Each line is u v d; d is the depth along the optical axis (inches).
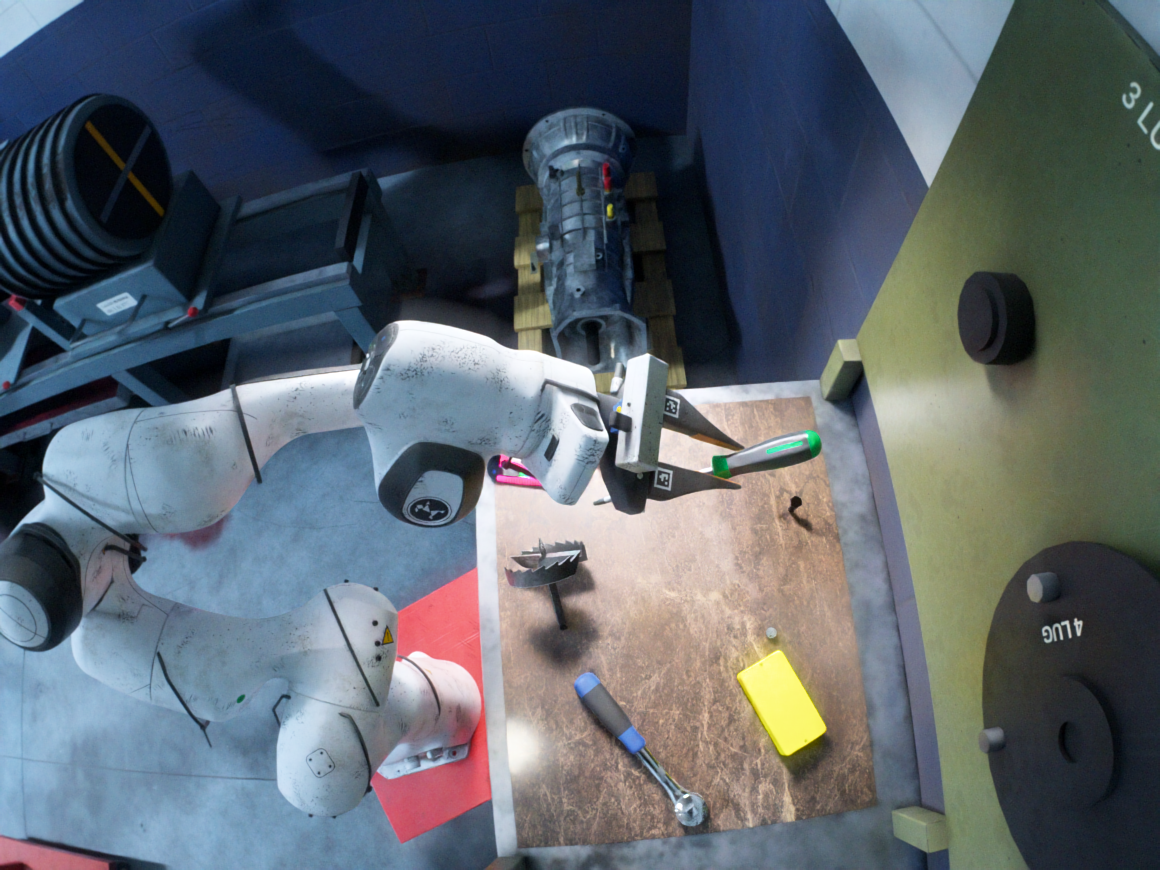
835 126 31.74
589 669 33.44
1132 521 13.89
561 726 32.63
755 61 44.67
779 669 32.28
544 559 32.25
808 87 34.38
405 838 34.03
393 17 61.37
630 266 68.59
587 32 69.62
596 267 62.18
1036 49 12.90
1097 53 10.67
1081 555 14.67
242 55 59.38
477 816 63.94
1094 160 12.37
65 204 36.07
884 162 26.80
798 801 31.41
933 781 29.84
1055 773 15.61
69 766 63.85
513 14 64.98
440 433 17.09
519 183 87.90
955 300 21.88
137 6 44.93
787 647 33.64
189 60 56.57
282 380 19.12
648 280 78.07
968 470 23.06
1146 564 13.44
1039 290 16.47
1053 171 14.21
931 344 24.61
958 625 25.09
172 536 73.06
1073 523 16.64
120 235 43.39
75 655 16.98
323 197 61.39
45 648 14.40
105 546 16.80
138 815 62.58
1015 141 15.52
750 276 61.59
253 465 17.85
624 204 71.54
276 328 80.58
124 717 66.15
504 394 17.13
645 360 18.43
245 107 68.03
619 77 78.12
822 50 30.48
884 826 30.97
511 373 17.26
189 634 19.22
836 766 31.86
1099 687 14.02
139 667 17.81
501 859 30.12
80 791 62.95
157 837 61.92
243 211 60.28
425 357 15.73
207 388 79.24
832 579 34.61
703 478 22.54
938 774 29.23
